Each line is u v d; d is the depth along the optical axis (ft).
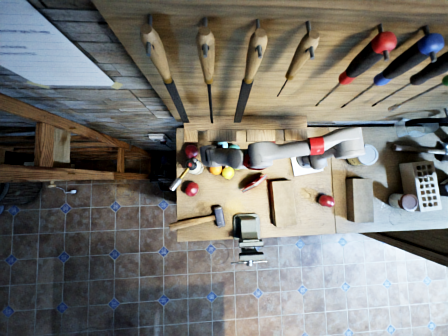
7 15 0.914
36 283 5.136
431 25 0.926
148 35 0.782
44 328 5.066
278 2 0.367
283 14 0.841
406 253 5.959
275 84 1.473
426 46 0.892
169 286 5.374
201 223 2.763
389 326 5.745
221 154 1.904
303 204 2.895
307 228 2.871
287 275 5.638
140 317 5.258
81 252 5.273
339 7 0.381
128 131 3.180
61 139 2.557
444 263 3.567
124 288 5.284
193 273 5.451
